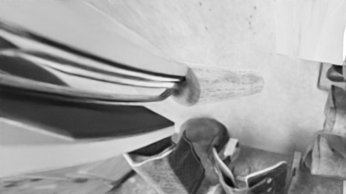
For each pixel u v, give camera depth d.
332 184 1.793
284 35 0.373
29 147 0.055
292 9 0.342
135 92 1.673
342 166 0.748
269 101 1.497
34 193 1.546
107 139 0.063
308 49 0.385
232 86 0.118
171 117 1.828
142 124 0.074
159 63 0.065
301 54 0.395
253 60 1.267
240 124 1.745
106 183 1.536
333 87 0.623
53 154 0.057
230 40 1.195
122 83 0.068
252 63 1.284
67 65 0.061
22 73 1.816
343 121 0.558
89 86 1.746
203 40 1.227
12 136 0.055
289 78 1.323
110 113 0.072
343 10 0.332
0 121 0.058
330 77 1.209
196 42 1.246
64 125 0.060
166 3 1.155
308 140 1.753
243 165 1.828
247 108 1.588
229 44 1.214
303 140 1.763
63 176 1.567
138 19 1.255
